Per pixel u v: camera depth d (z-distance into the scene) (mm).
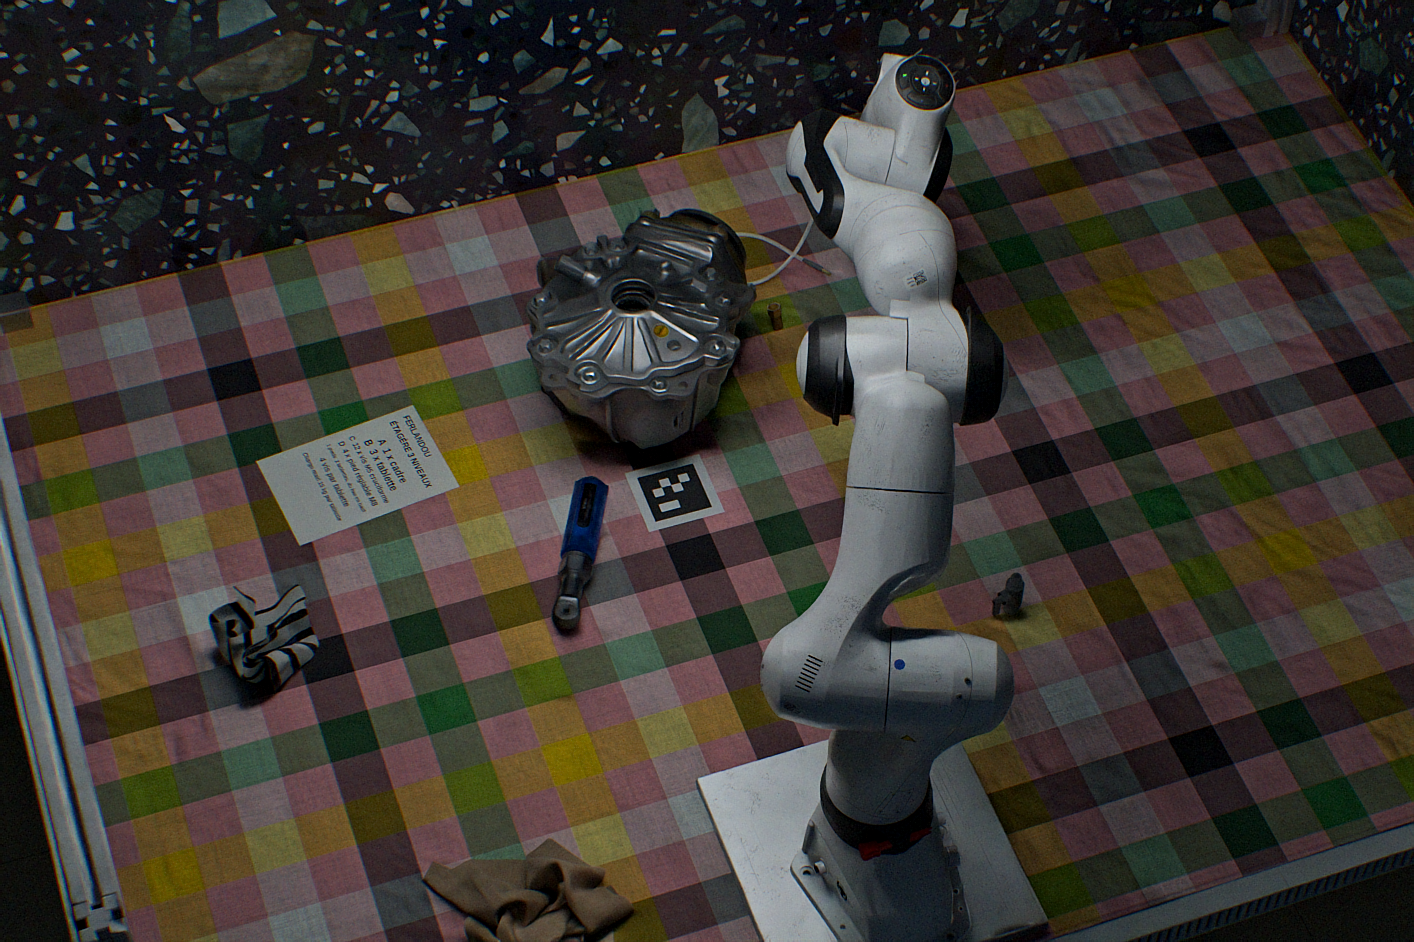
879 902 2757
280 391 3269
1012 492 3220
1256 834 2933
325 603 3072
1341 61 3637
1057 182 3556
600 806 2918
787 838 2883
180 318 3336
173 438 3215
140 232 3307
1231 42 3745
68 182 3201
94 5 3011
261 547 3118
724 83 3482
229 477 3181
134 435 3215
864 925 2778
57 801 2231
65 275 3317
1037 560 3157
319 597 3077
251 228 3372
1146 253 3481
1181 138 3619
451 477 3195
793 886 2846
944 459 2567
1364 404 3333
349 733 2963
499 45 3285
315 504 3160
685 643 3059
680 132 3524
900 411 2553
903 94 2910
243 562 3104
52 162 3167
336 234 3436
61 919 3609
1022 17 3594
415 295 3378
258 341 3318
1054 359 3358
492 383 3292
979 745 2990
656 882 2862
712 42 3416
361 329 3338
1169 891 2883
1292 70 3715
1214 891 2889
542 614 3076
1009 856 2881
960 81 3648
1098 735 3005
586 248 3195
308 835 2879
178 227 3324
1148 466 3255
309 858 2861
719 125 3541
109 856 2210
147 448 3204
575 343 3101
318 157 3319
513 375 3302
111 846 2859
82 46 3050
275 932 2803
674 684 3023
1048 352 3365
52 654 2324
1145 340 3385
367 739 2959
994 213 3514
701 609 3091
